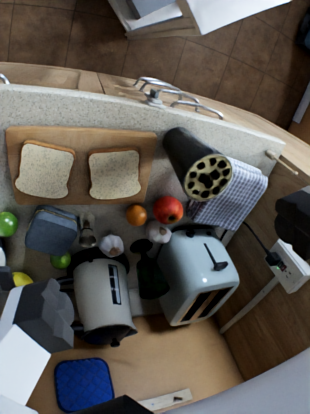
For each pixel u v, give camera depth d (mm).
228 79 1283
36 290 59
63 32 905
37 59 950
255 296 597
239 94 1366
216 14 334
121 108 385
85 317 471
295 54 1245
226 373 605
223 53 1167
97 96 364
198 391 544
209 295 526
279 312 522
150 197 532
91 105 366
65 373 484
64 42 938
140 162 448
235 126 475
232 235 726
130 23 851
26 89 318
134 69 1124
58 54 967
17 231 488
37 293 57
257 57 1220
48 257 568
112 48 1023
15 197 416
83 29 923
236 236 718
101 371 517
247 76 1294
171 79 1209
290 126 1623
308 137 1470
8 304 55
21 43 874
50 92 333
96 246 588
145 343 642
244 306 648
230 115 910
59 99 344
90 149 402
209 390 551
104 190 451
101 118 386
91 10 872
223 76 1263
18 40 859
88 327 454
